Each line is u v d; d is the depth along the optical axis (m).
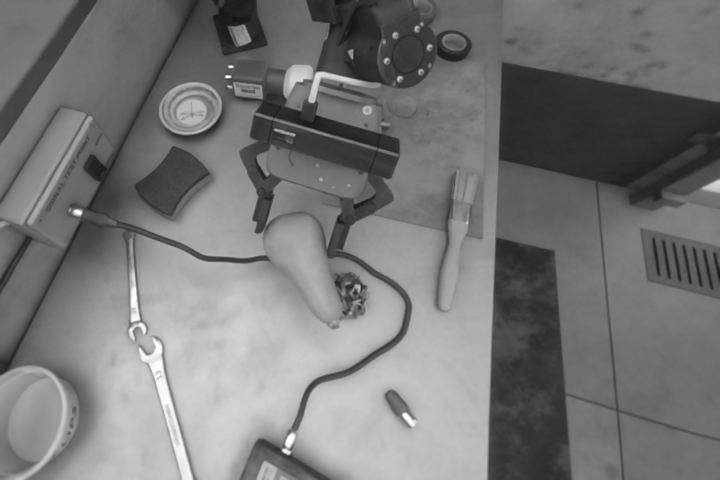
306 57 0.749
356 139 0.366
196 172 0.616
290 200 0.617
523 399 1.122
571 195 1.399
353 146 0.363
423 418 0.478
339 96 0.405
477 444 0.464
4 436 0.479
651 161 1.265
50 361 0.525
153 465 0.468
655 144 1.203
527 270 1.285
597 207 1.375
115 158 0.677
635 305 1.225
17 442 0.482
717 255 1.283
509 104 1.241
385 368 0.504
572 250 1.311
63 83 0.514
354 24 0.376
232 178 0.639
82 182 0.514
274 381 0.503
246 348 0.522
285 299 0.549
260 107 0.386
